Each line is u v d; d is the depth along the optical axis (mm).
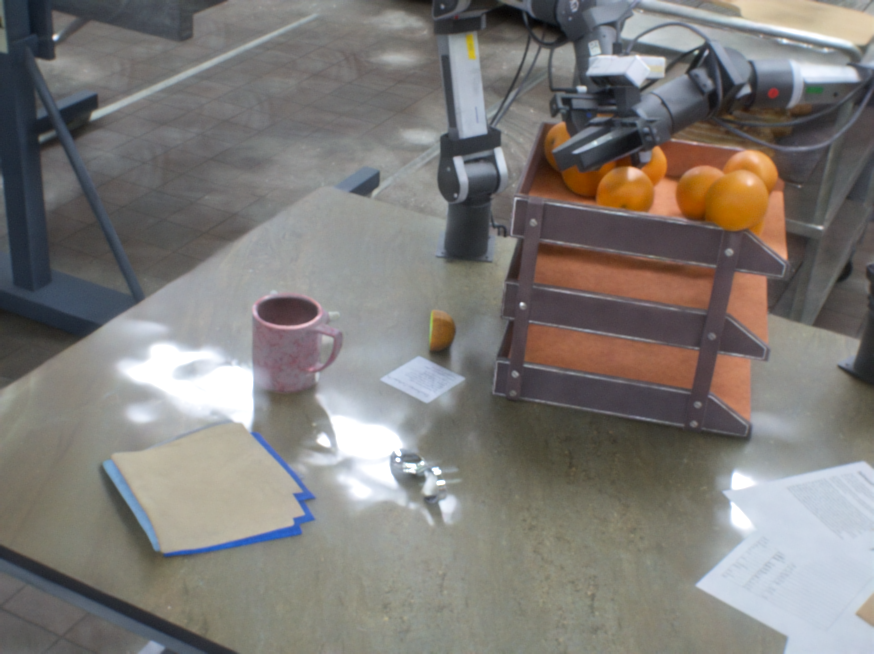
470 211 2009
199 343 1782
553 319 1645
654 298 1724
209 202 4089
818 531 1517
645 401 1676
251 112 4760
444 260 2043
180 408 1646
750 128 3055
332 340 1813
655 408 1678
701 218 1639
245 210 4058
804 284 2935
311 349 1673
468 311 1910
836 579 1442
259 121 4691
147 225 3923
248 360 1754
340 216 2152
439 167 2002
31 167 3187
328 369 1748
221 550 1420
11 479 1500
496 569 1425
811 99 1589
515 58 5488
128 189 4129
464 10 1896
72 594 1399
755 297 1746
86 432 1588
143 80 4962
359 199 2214
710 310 1586
